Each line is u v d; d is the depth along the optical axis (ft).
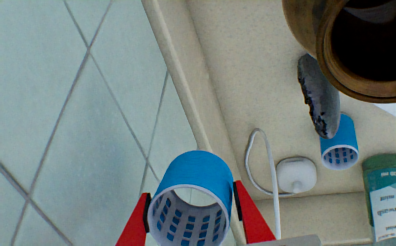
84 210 0.807
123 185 0.986
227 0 1.521
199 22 1.602
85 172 0.828
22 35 0.666
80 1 0.864
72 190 0.775
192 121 1.561
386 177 1.932
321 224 2.205
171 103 1.383
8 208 0.595
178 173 0.871
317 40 1.031
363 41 1.406
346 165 1.836
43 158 0.709
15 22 0.649
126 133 1.032
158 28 1.281
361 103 1.811
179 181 0.829
